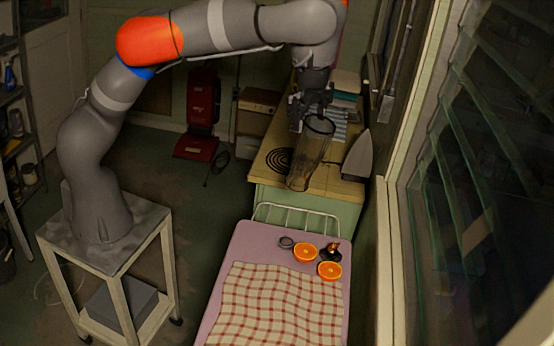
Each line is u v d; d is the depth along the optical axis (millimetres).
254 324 970
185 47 815
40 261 1999
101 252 1201
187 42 806
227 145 3316
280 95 2932
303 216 1574
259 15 740
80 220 1195
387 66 1546
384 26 2206
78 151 1025
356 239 1554
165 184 2781
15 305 1707
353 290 1340
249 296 1045
